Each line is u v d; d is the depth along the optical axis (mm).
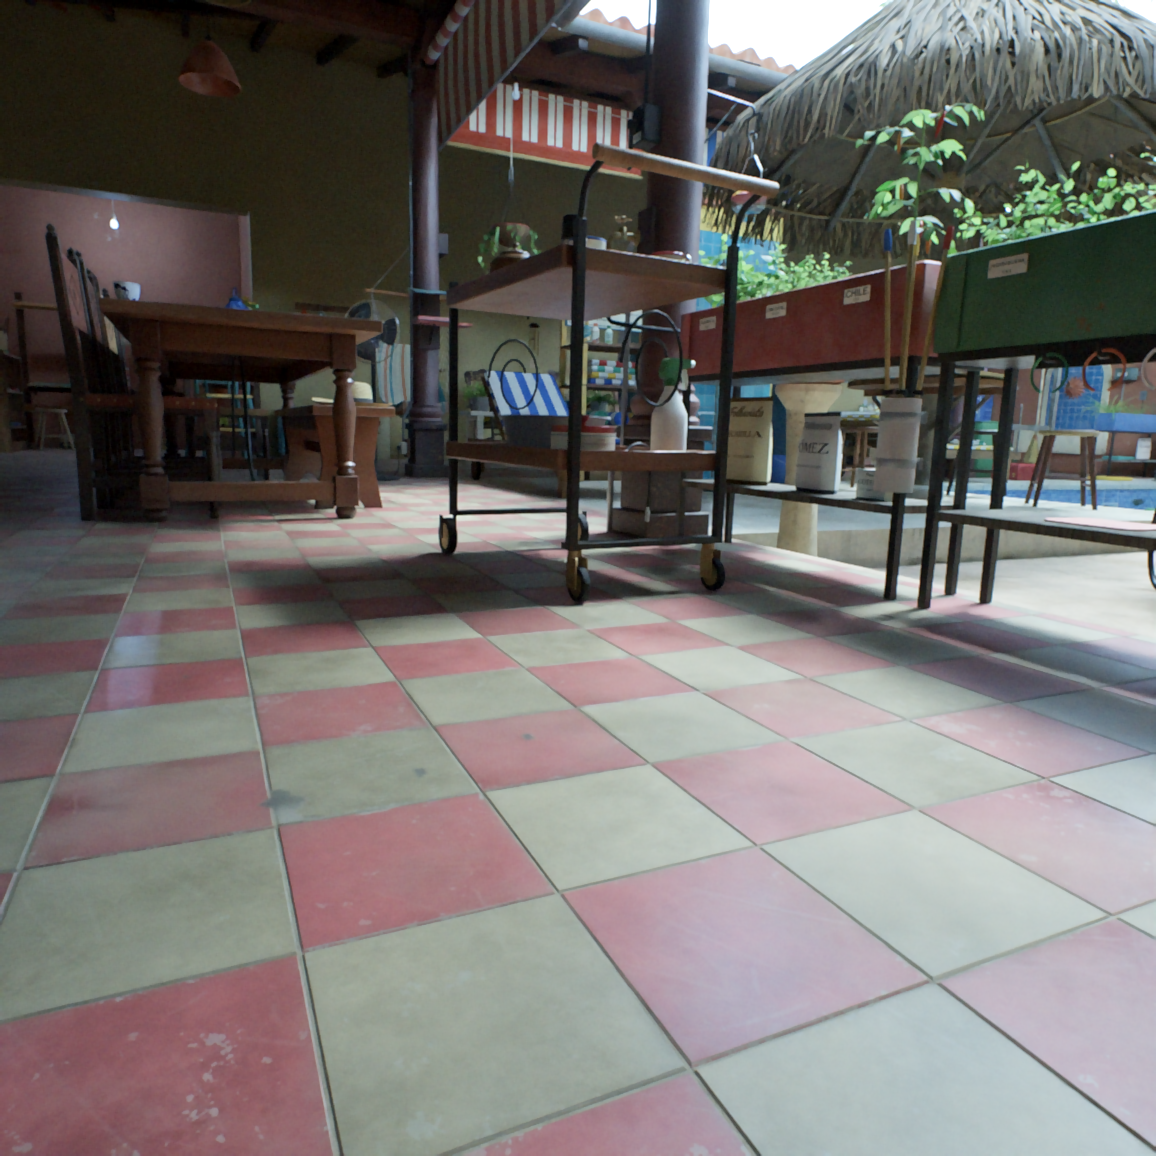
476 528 3035
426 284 5834
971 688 1235
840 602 1855
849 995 546
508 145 6149
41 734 953
